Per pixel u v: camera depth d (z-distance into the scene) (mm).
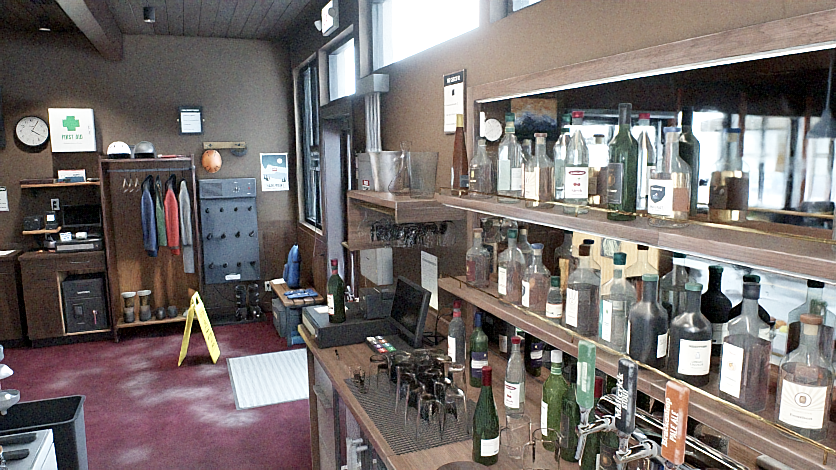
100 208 5798
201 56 6071
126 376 4753
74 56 5616
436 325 2745
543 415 1802
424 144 3014
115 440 3675
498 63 2264
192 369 4912
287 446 3611
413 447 1815
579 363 1234
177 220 5680
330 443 2958
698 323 1287
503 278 2004
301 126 6430
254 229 6457
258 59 6297
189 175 6175
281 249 6679
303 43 5713
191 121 6113
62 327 5483
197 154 6189
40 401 2508
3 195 5537
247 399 4292
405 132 3258
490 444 1691
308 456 3490
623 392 1109
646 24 1532
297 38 5982
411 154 3195
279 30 5826
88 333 5641
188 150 6149
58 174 5703
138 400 4286
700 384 1297
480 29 2377
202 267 6367
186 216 5715
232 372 4838
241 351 5357
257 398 4312
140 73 5868
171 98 6014
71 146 5595
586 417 1239
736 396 1164
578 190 1617
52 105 5600
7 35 5370
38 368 4921
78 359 5147
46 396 4343
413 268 3286
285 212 6639
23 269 5284
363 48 3974
